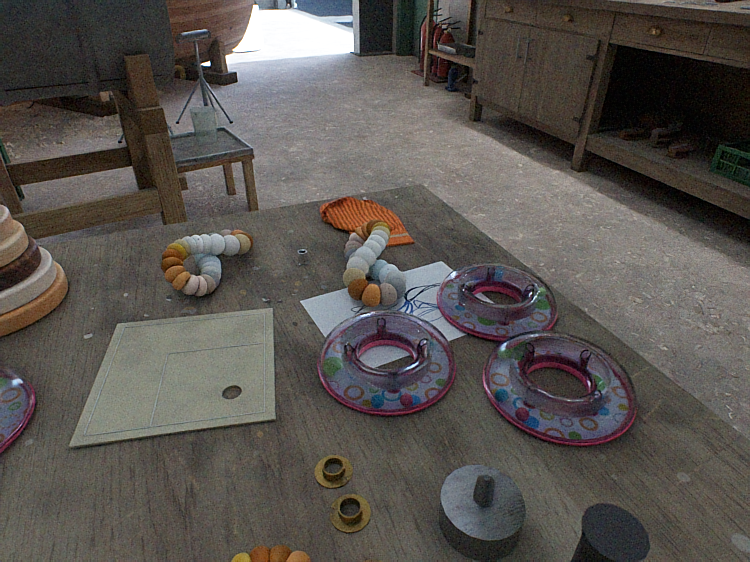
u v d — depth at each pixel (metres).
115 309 0.525
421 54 5.390
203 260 0.565
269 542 0.318
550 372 0.446
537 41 3.108
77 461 0.369
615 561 0.184
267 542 0.318
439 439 0.385
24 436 0.388
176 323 0.500
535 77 3.187
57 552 0.313
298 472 0.361
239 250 0.589
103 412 0.404
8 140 3.554
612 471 0.362
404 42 6.353
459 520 0.306
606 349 0.472
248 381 0.433
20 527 0.327
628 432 0.391
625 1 2.481
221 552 0.313
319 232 0.669
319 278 0.575
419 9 6.060
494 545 0.300
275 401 0.417
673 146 2.584
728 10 2.086
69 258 0.612
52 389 0.429
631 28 2.524
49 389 0.429
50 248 0.633
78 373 0.445
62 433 0.390
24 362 0.458
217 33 4.877
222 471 0.361
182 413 0.403
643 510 0.337
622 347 0.474
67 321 0.508
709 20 2.131
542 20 3.068
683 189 2.447
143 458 0.371
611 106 3.447
